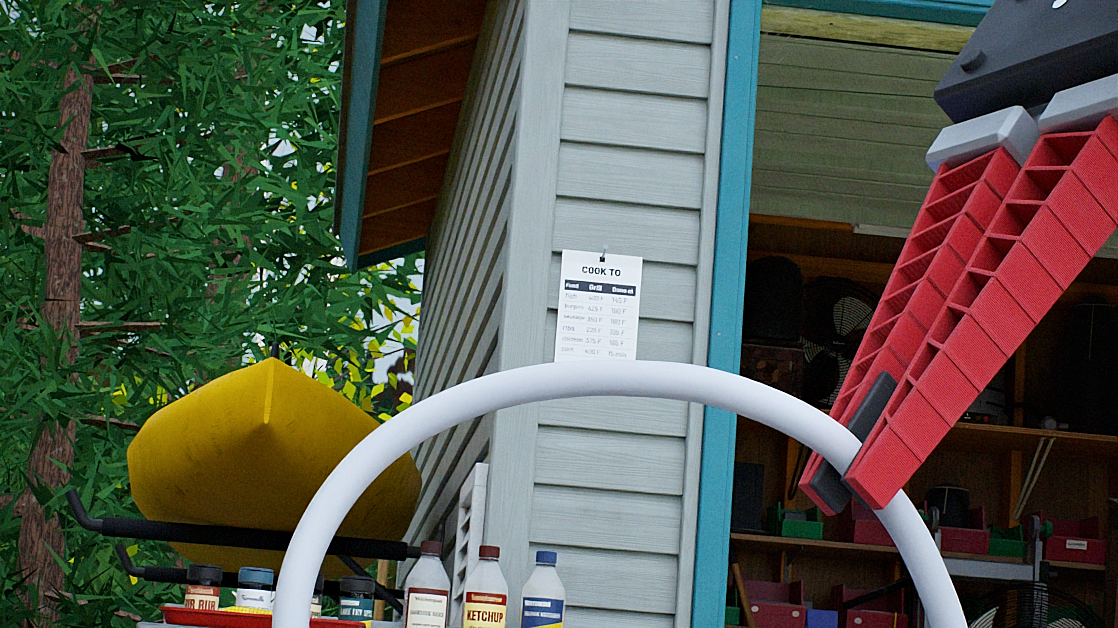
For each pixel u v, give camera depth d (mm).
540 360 3946
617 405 3957
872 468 455
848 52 5043
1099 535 7958
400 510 5310
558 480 3922
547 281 3973
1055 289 475
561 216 4009
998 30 538
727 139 4034
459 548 4290
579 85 4062
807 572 8195
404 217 8239
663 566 3921
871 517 8108
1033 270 473
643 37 4093
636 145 4046
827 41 4334
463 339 5463
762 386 459
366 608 3693
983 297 467
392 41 5902
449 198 6835
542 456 3927
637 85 4067
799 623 7741
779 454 8263
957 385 464
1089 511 8346
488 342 4410
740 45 4068
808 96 5358
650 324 4002
